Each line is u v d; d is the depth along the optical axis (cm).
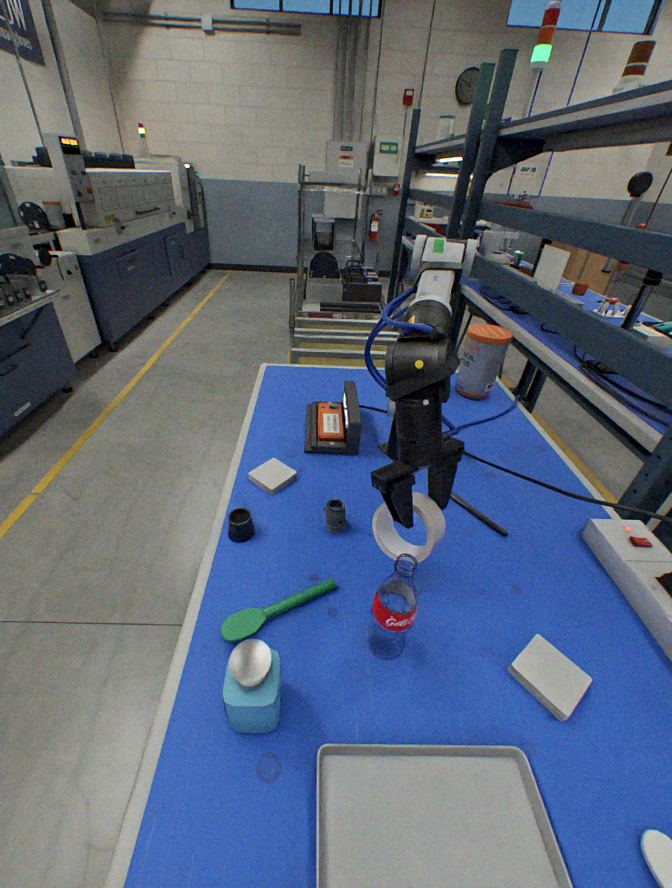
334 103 491.3
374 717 43.6
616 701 46.0
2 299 172.9
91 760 104.8
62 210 289.3
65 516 176.0
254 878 33.3
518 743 42.1
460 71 478.3
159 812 36.5
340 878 33.3
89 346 300.8
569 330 121.8
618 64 475.0
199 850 34.5
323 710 43.9
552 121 134.3
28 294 184.7
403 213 353.5
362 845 35.0
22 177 277.4
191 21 453.0
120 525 173.0
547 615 54.8
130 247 341.6
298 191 237.8
